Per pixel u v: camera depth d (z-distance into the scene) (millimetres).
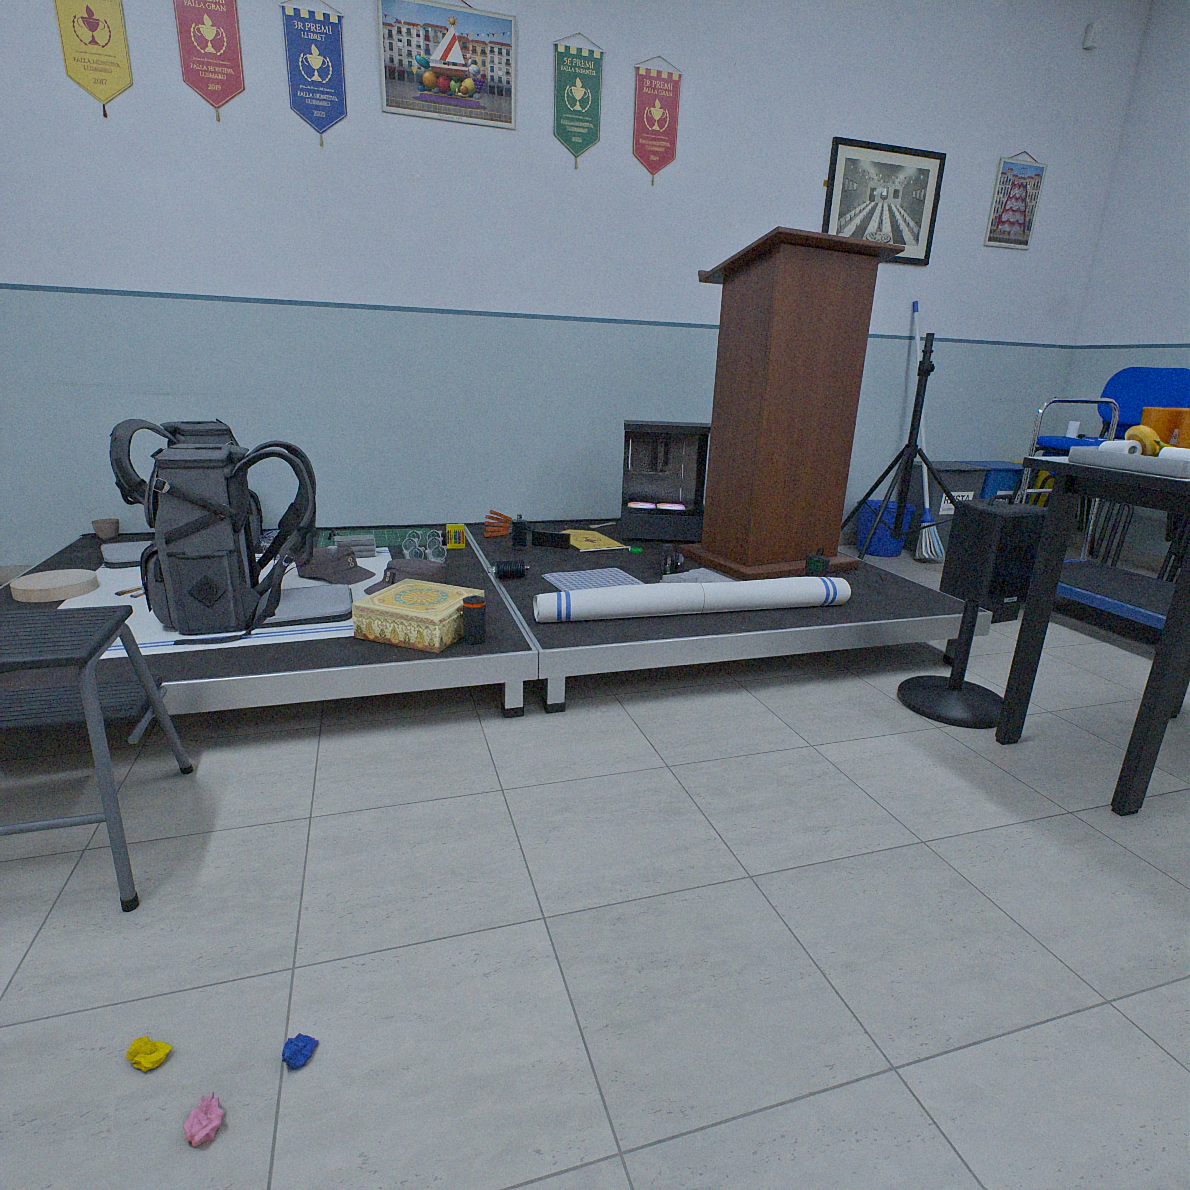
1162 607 2502
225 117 2597
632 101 2988
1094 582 2787
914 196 3484
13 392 2653
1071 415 4097
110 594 2142
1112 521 3907
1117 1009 1084
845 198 3382
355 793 1552
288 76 2609
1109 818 1561
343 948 1144
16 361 2628
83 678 1116
